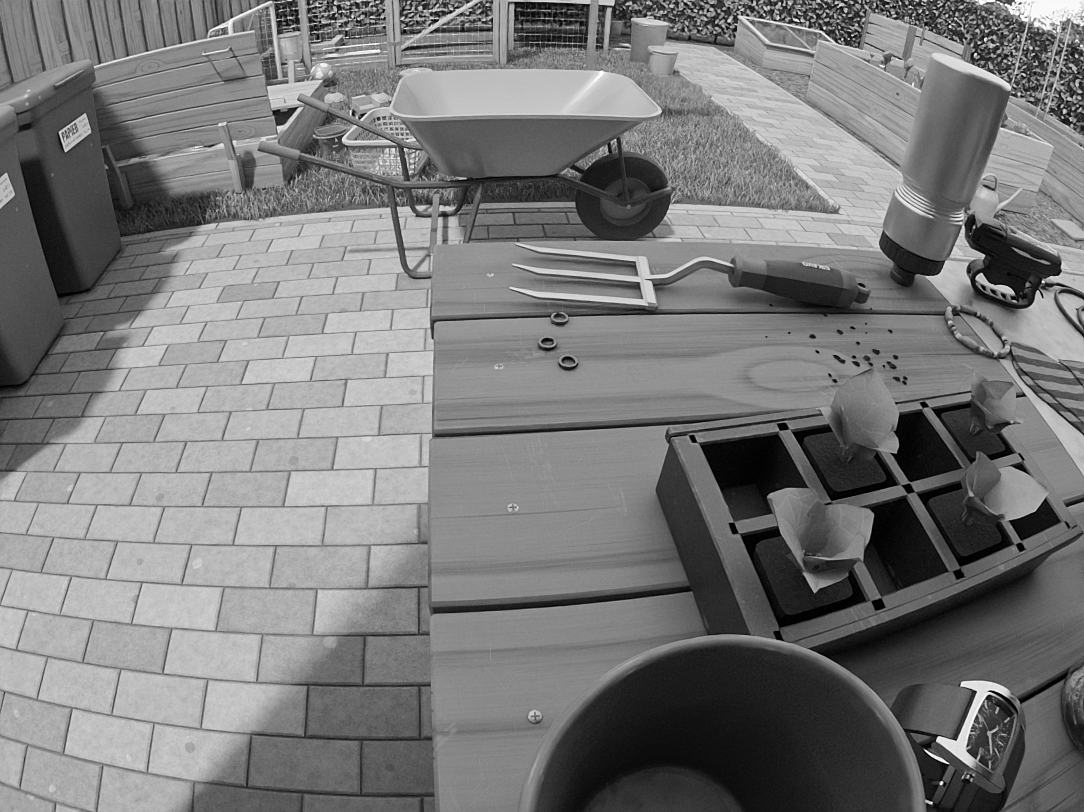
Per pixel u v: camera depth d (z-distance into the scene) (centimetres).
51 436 143.8
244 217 236.9
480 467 31.5
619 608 25.7
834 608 22.0
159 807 78.8
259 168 256.2
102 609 107.6
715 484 25.5
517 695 22.6
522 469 31.5
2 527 118.7
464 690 22.7
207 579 116.9
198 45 201.1
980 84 32.0
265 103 231.7
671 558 27.6
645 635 24.7
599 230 219.6
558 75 207.1
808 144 344.1
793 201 264.8
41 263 162.4
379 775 90.3
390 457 145.6
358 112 327.8
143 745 87.3
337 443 149.0
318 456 144.8
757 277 42.2
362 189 259.6
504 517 29.2
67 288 194.7
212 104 227.1
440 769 20.1
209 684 99.4
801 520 21.5
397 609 115.8
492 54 484.4
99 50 239.7
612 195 206.1
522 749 20.9
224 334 180.1
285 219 238.5
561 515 29.4
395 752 93.9
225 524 128.1
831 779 14.3
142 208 249.6
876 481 25.7
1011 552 22.0
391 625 113.1
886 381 37.6
